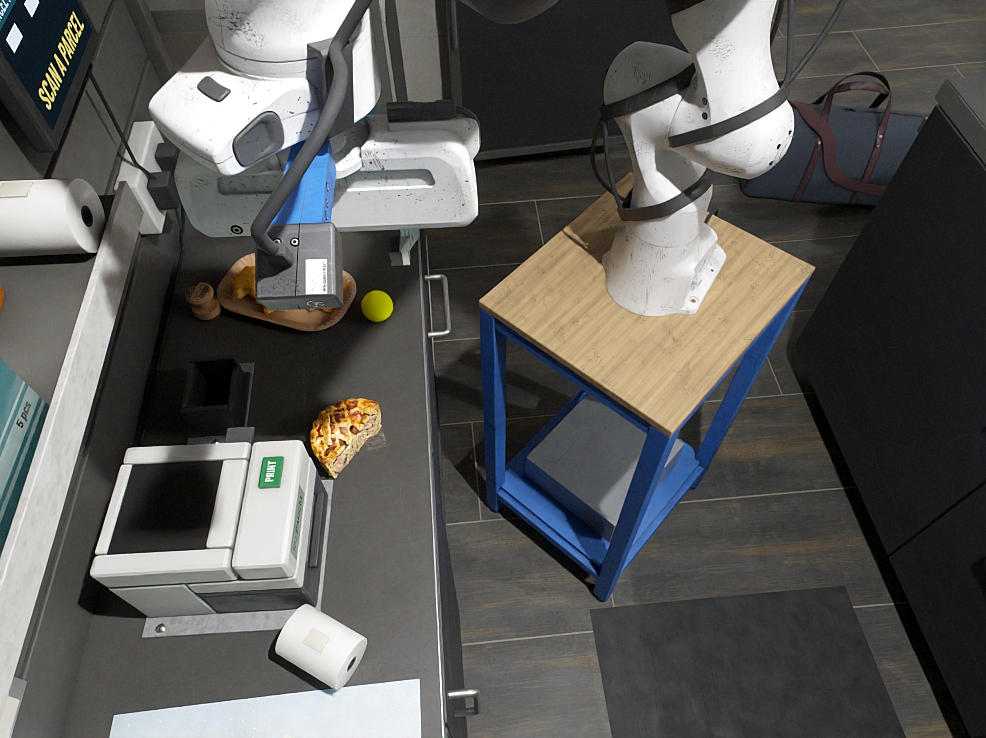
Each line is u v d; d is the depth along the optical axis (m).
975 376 1.340
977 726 1.431
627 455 1.660
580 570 1.758
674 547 1.790
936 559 1.498
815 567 1.759
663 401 1.050
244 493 0.743
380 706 0.760
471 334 2.191
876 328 1.630
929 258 1.436
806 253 2.371
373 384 1.000
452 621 1.163
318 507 0.820
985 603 1.372
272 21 0.355
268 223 0.326
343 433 0.908
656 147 0.932
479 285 2.307
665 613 1.695
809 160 2.370
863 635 1.666
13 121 0.751
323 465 0.884
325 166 0.410
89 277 0.569
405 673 0.779
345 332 1.054
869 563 1.764
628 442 1.680
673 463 1.720
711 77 0.808
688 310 1.139
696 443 1.961
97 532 0.839
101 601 0.829
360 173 0.465
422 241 1.267
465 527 1.826
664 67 0.877
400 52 1.789
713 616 1.689
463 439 1.976
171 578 0.712
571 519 1.677
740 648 1.647
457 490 1.886
